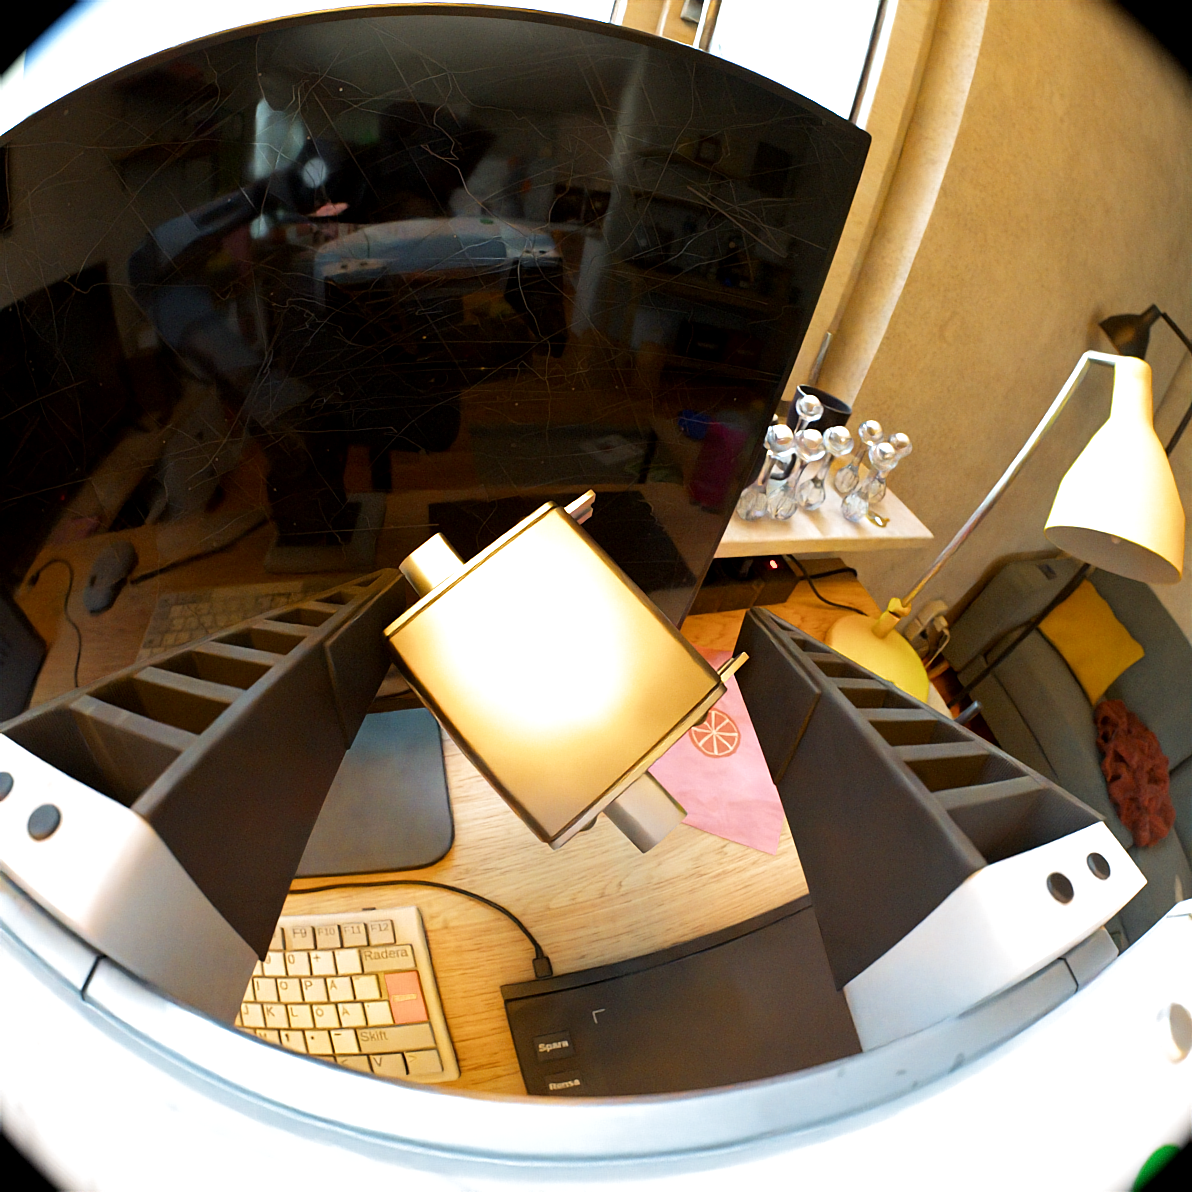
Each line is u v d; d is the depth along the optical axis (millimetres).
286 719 52
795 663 78
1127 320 437
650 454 179
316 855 273
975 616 1278
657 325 138
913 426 675
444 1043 205
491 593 84
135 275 67
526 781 76
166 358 90
